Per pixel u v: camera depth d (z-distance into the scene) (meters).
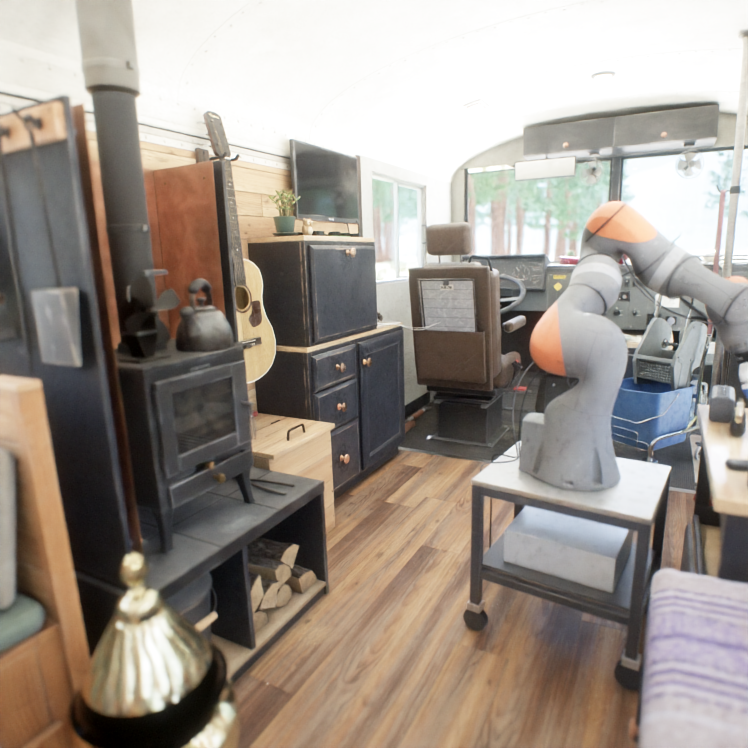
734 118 3.206
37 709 0.993
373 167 3.026
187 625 0.929
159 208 1.726
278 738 1.231
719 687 0.762
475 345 2.784
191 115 1.865
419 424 3.547
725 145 3.256
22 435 0.937
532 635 1.546
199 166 1.613
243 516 1.467
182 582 1.199
